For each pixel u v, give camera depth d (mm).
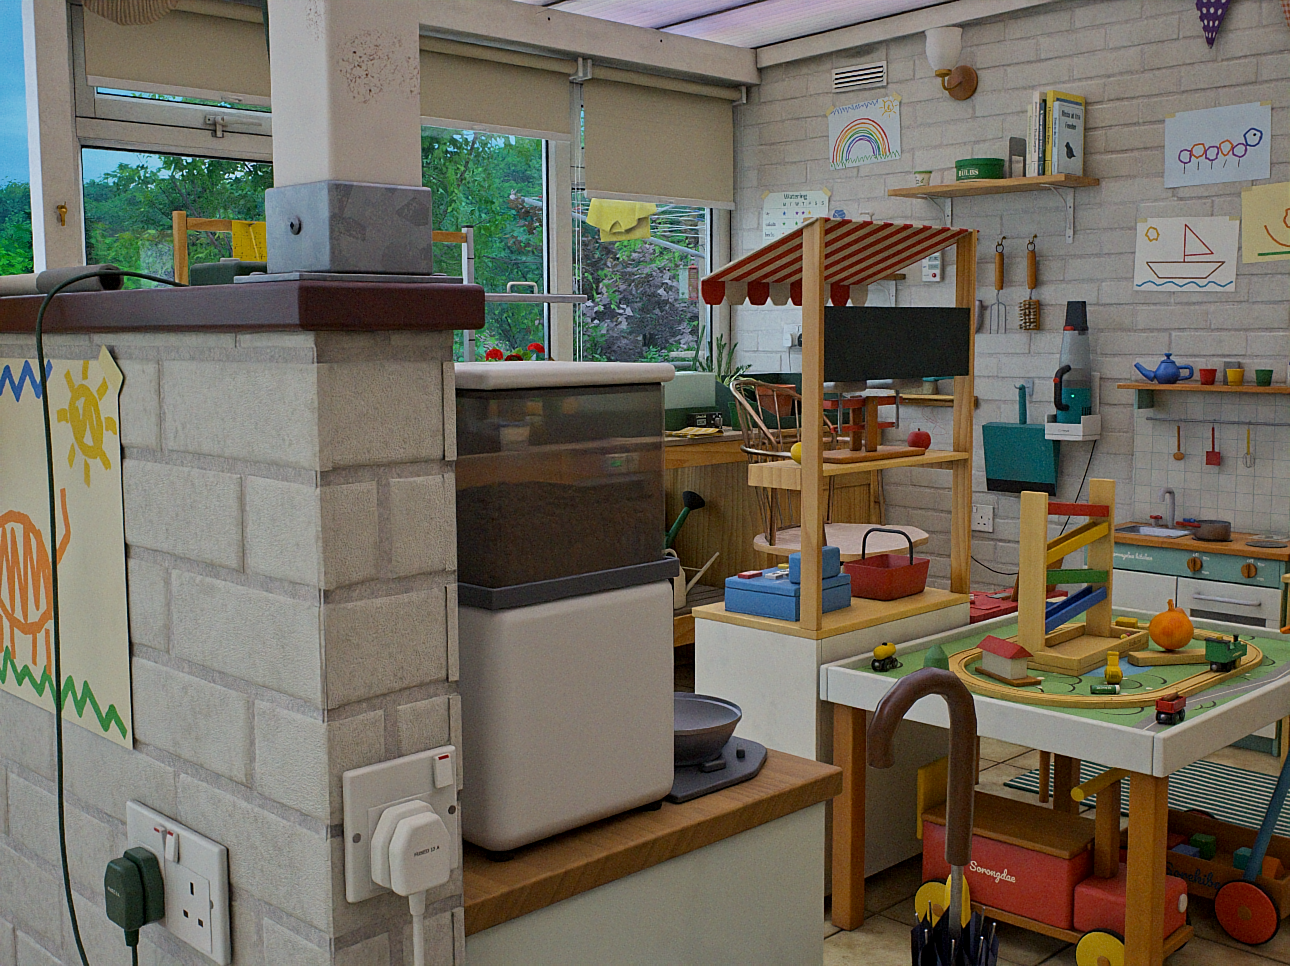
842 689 2574
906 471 4802
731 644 2775
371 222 881
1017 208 4429
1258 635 2904
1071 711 2350
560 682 1080
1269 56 3849
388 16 884
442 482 933
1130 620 2880
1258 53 3867
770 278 2857
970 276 2904
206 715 993
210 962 1021
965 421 2939
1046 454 4354
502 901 1013
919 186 4537
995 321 4513
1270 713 2425
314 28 863
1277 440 3894
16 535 1215
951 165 4585
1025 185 4216
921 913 2616
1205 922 2661
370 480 896
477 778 1056
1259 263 3908
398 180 898
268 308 860
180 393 983
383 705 915
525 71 4460
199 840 998
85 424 1096
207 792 1001
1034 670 2632
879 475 4273
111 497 1072
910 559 2933
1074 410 4223
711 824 1167
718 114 5100
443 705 947
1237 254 3950
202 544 976
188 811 1024
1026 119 4383
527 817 1066
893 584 2893
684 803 1195
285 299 845
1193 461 4068
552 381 1056
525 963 1041
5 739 1275
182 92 3661
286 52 888
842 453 2776
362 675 900
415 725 931
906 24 4630
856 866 2626
